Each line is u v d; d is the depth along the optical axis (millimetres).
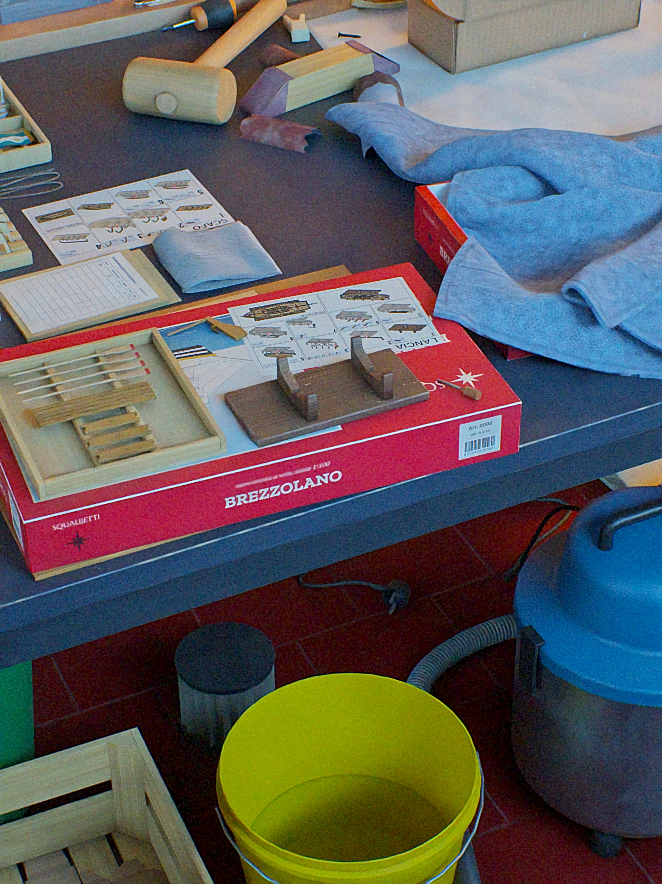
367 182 1922
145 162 1963
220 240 1818
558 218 1784
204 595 1573
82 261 1796
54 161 1967
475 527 2670
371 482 1506
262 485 1466
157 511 1443
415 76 2114
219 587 1575
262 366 1561
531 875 2165
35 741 2346
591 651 2042
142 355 1570
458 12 2070
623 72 2115
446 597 2551
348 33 2208
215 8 2206
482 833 2216
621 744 2065
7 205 1894
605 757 2085
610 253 1746
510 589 2563
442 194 1809
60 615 1515
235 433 1487
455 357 1568
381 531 1623
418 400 1515
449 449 1516
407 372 1538
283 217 1867
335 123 2027
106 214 1876
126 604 1540
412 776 2116
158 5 2232
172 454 1446
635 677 2015
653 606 2001
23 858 2172
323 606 2540
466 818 1928
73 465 1451
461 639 2439
